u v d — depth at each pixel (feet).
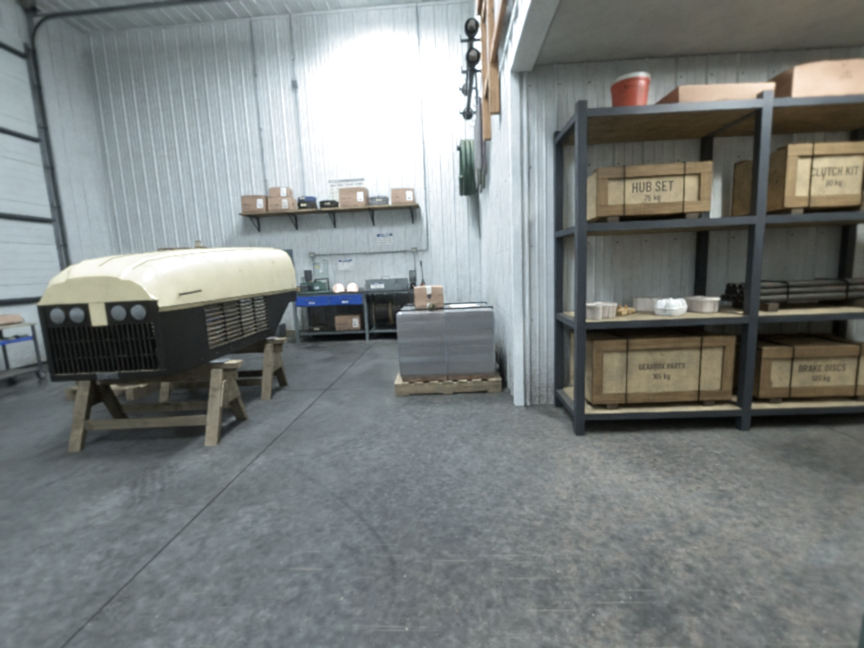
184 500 6.816
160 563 5.308
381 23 21.243
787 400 8.797
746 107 7.563
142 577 5.064
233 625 4.313
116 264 8.111
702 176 7.967
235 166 22.727
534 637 4.027
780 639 3.854
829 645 3.760
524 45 8.344
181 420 9.156
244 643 4.093
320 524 6.019
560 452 7.967
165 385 12.219
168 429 10.093
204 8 20.599
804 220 7.812
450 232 22.685
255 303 12.003
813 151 7.789
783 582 4.531
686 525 5.606
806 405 8.454
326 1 20.567
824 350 8.356
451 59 21.345
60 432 10.173
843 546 5.029
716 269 10.005
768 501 6.046
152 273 8.133
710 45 8.862
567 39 8.426
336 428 9.710
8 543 5.818
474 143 18.054
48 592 4.857
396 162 22.261
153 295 7.983
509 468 7.435
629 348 8.505
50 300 7.882
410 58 21.436
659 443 8.144
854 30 8.399
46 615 4.513
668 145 9.637
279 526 6.009
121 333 8.099
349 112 21.999
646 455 7.674
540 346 10.519
